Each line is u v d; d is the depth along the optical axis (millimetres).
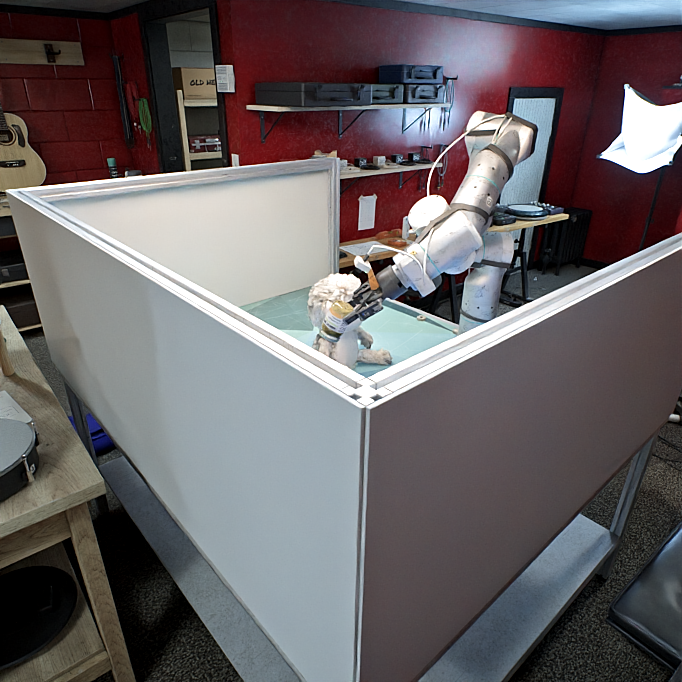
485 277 1725
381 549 620
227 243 2105
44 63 3458
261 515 777
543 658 1597
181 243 1972
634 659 1597
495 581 953
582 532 1754
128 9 3311
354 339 1720
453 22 3326
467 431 667
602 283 838
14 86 3416
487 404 679
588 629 1684
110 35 3655
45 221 1272
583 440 1023
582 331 819
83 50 3586
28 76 3444
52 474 1159
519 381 722
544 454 896
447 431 630
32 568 1592
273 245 2261
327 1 2732
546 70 4101
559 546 1700
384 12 2976
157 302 848
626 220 4723
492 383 668
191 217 1963
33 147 3600
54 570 1588
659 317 1089
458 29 3373
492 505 814
